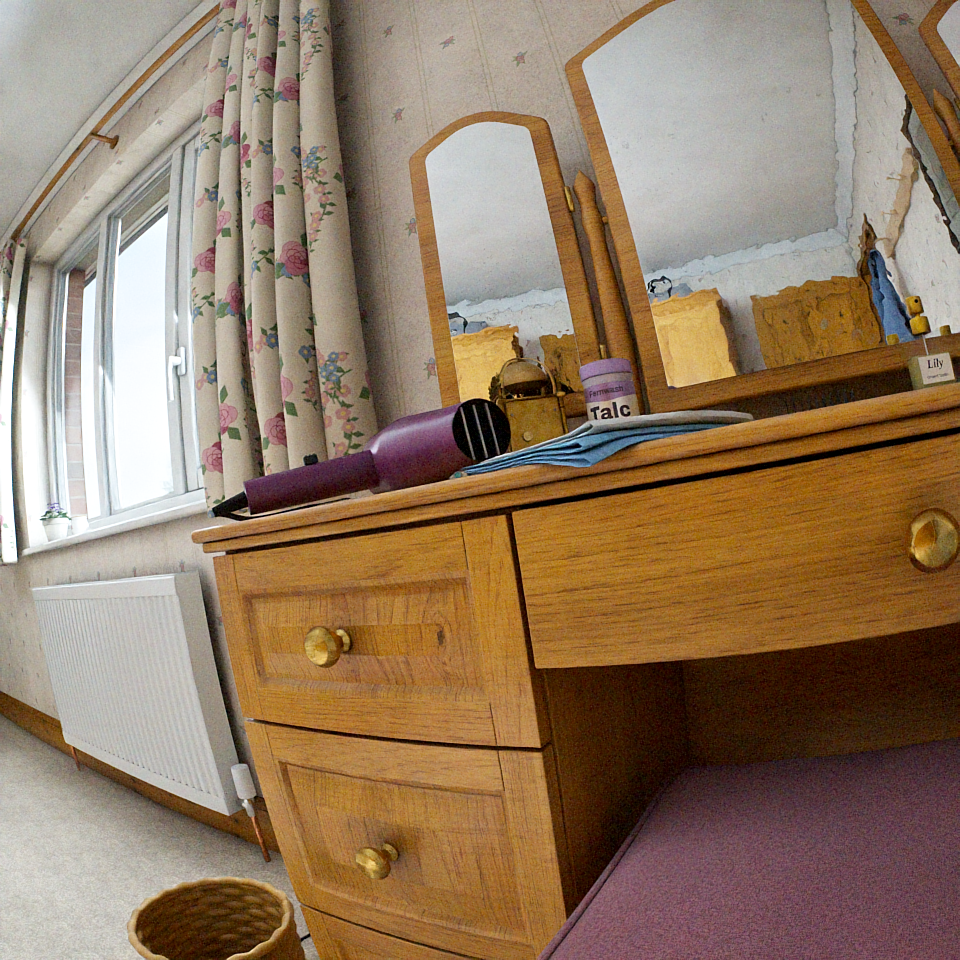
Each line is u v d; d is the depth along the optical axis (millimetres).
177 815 1413
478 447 512
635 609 368
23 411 1986
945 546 251
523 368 693
